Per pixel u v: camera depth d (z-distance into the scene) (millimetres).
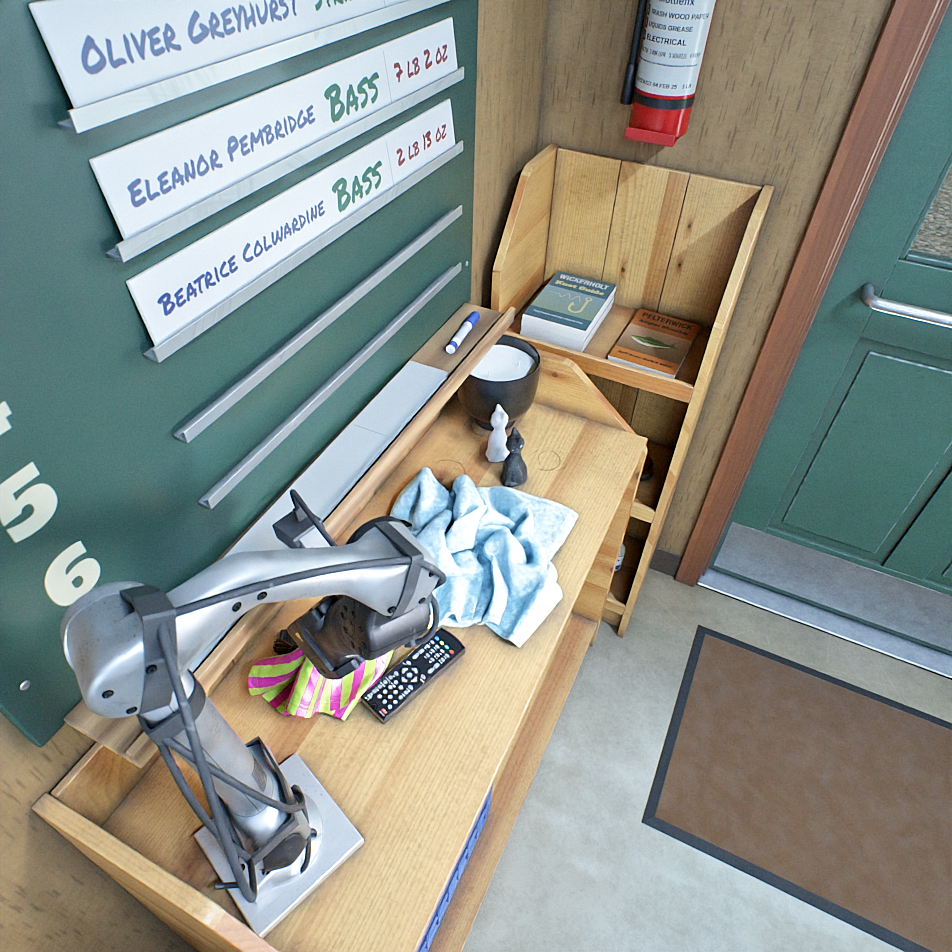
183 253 642
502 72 1183
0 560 575
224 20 593
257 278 728
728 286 1214
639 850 1528
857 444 1634
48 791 740
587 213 1477
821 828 1565
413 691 936
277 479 921
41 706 668
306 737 907
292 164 717
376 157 875
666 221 1412
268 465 891
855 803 1607
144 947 1034
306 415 899
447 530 1126
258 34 629
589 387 1350
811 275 1351
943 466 1580
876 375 1511
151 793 850
